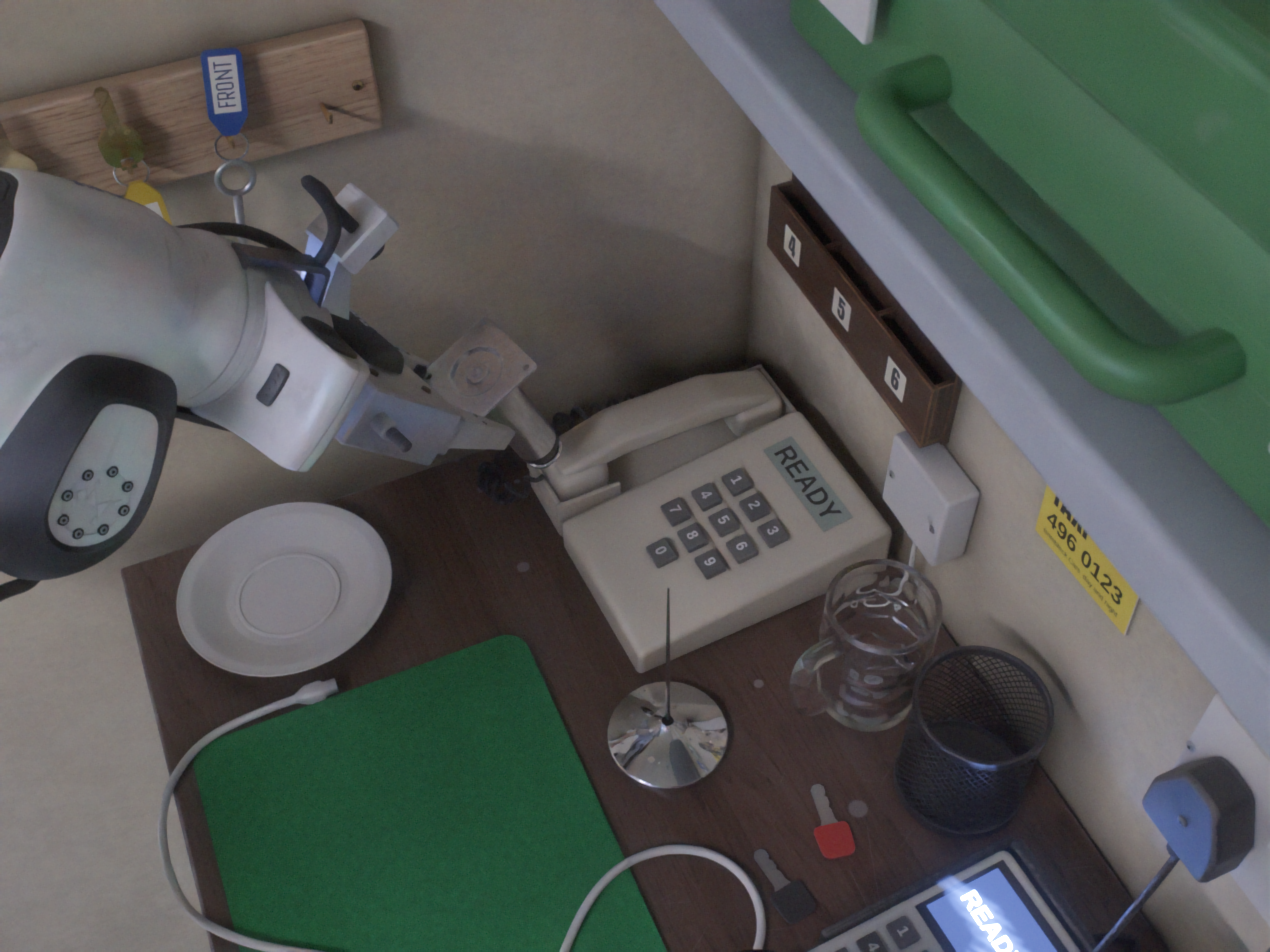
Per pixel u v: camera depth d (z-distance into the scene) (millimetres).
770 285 1079
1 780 1171
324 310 739
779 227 972
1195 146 278
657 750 898
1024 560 843
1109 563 752
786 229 960
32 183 592
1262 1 268
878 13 372
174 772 898
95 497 626
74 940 1397
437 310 998
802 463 1010
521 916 838
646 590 960
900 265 366
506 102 895
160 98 780
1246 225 272
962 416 858
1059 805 886
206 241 674
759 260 1084
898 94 343
